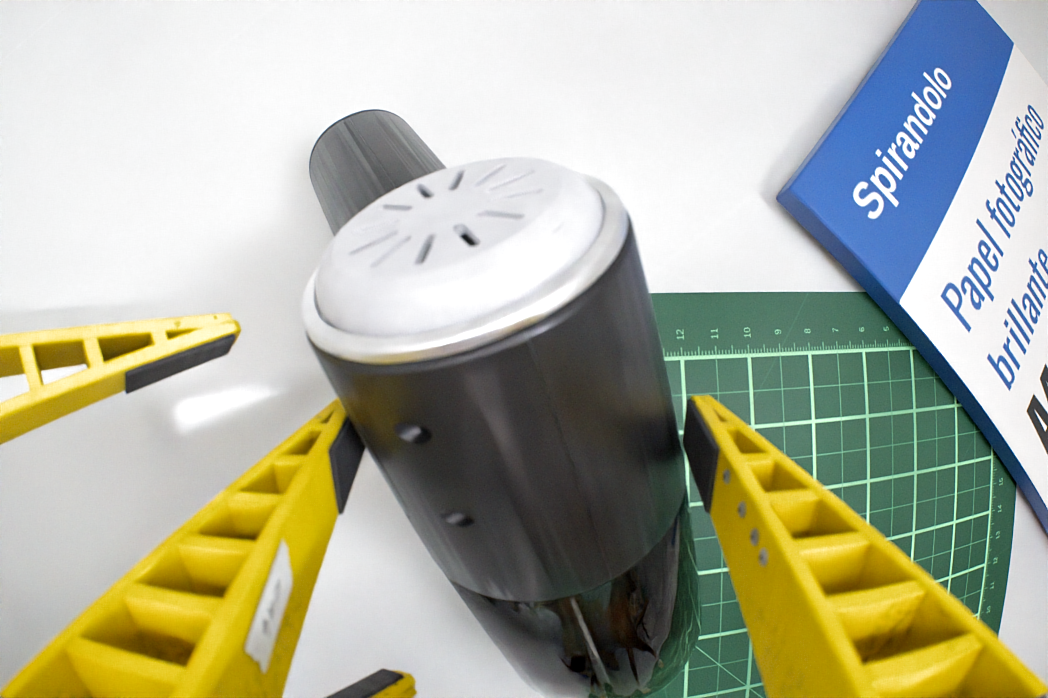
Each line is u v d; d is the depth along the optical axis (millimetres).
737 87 257
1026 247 245
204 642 68
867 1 270
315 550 110
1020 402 235
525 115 248
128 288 230
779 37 262
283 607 90
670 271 245
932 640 70
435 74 247
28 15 238
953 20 259
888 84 246
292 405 230
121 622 73
